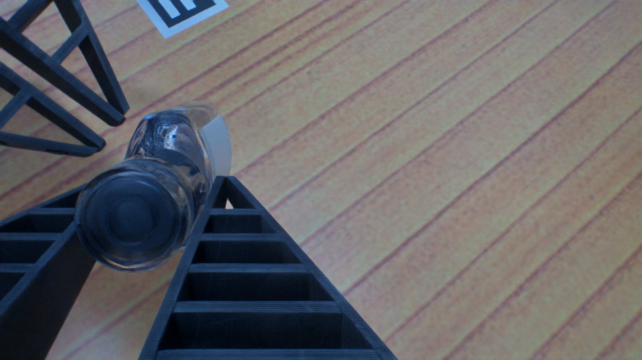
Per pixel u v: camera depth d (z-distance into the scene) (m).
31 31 0.322
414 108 0.312
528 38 0.340
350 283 0.265
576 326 0.261
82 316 0.251
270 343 0.073
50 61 0.100
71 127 0.104
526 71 0.329
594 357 0.255
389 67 0.324
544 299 0.266
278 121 0.303
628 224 0.287
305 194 0.284
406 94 0.316
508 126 0.310
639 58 0.338
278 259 0.090
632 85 0.328
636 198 0.294
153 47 0.321
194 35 0.327
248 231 0.099
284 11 0.339
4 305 0.071
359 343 0.067
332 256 0.270
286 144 0.297
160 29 0.327
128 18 0.330
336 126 0.304
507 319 0.261
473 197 0.289
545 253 0.277
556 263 0.275
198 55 0.321
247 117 0.303
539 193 0.292
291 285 0.081
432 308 0.261
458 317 0.260
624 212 0.290
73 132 0.107
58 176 0.281
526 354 0.254
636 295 0.270
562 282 0.271
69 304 0.088
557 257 0.277
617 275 0.274
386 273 0.268
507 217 0.285
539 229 0.283
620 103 0.322
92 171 0.284
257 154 0.293
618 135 0.312
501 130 0.309
